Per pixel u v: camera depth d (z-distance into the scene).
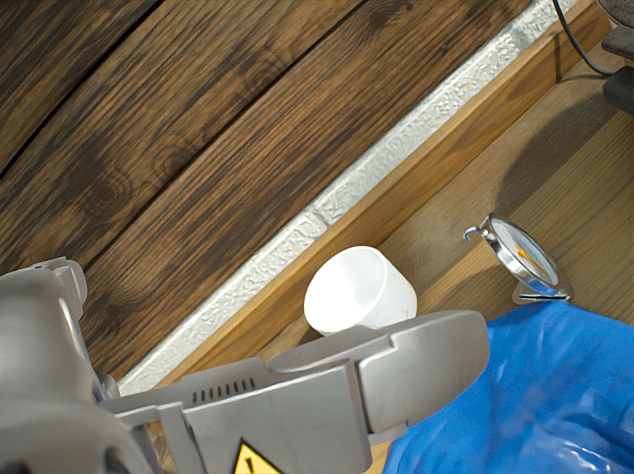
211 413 0.099
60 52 0.378
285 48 0.436
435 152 0.509
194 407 0.098
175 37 0.403
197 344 0.562
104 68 0.397
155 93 0.421
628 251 0.359
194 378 0.115
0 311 0.105
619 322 0.326
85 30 0.376
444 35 0.474
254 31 0.421
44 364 0.093
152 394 0.110
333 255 0.532
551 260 0.385
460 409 0.369
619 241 0.368
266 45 0.430
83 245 0.465
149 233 0.481
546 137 0.481
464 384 0.128
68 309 0.126
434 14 0.461
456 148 0.515
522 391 0.336
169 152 0.450
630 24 0.268
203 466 0.105
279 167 0.490
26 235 0.442
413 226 0.530
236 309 0.555
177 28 0.400
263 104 0.455
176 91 0.425
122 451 0.073
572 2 0.496
